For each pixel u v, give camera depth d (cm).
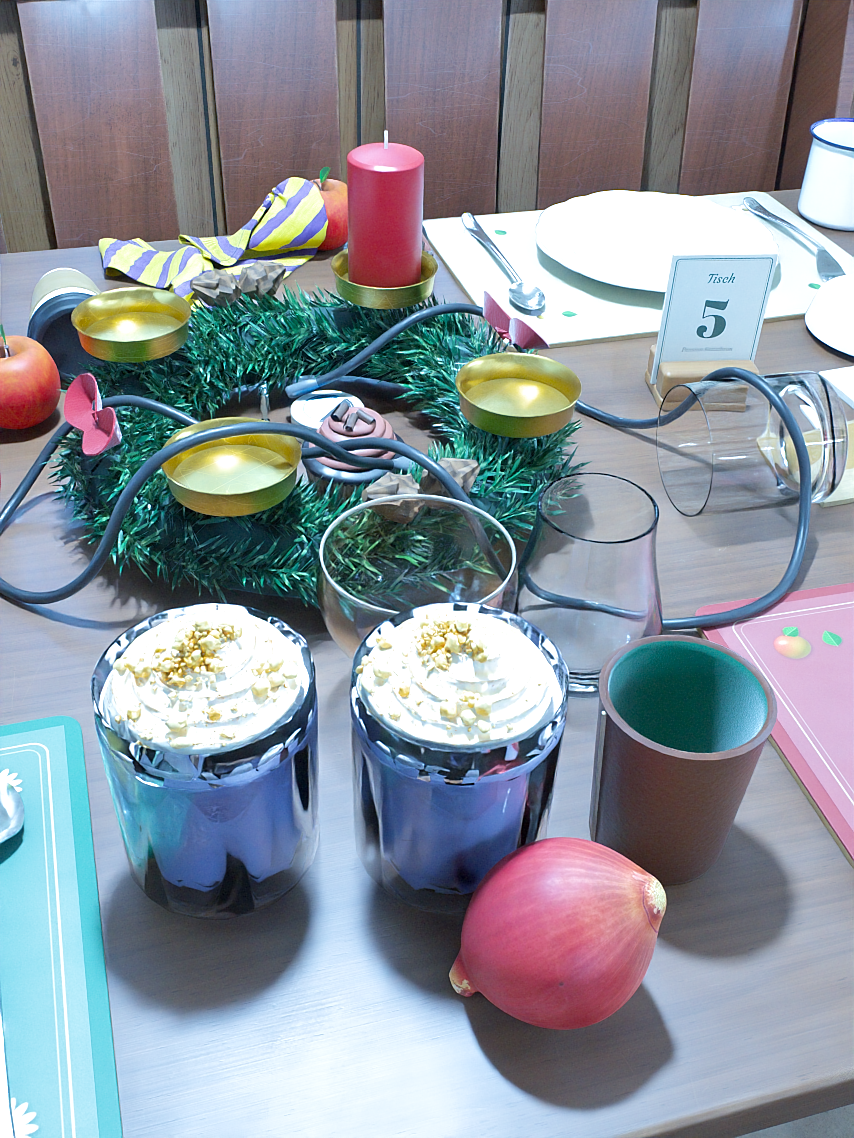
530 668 46.2
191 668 44.6
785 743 58.9
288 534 62.2
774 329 95.3
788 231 109.7
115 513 61.2
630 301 97.2
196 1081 44.9
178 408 74.4
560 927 43.0
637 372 89.0
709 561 71.1
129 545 65.7
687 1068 46.0
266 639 47.0
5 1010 46.4
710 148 162.7
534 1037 46.8
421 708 44.8
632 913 43.5
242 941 49.7
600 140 157.7
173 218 147.9
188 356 76.9
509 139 160.9
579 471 72.1
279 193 100.6
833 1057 46.5
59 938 49.0
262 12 138.4
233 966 48.8
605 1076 45.6
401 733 44.5
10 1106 43.0
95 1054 45.1
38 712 59.7
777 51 158.1
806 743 58.9
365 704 46.7
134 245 102.1
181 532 64.4
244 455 64.7
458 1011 47.5
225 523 64.0
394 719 45.0
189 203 154.2
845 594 68.2
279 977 48.5
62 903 50.3
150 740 43.6
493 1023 47.2
